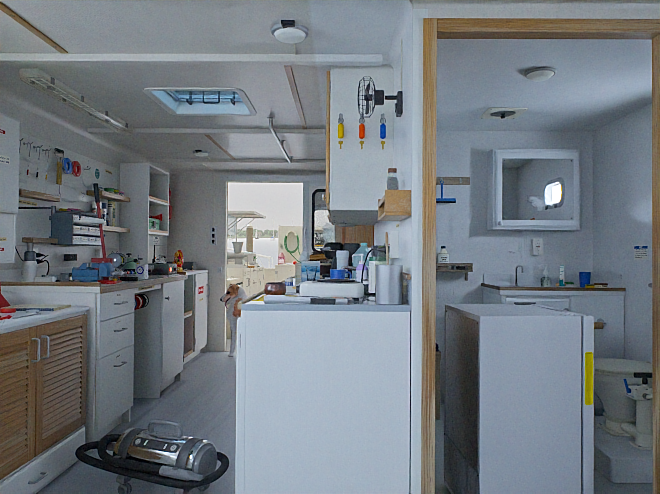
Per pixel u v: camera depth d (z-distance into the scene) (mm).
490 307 2317
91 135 3969
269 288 2063
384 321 1829
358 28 2099
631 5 1833
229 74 2652
